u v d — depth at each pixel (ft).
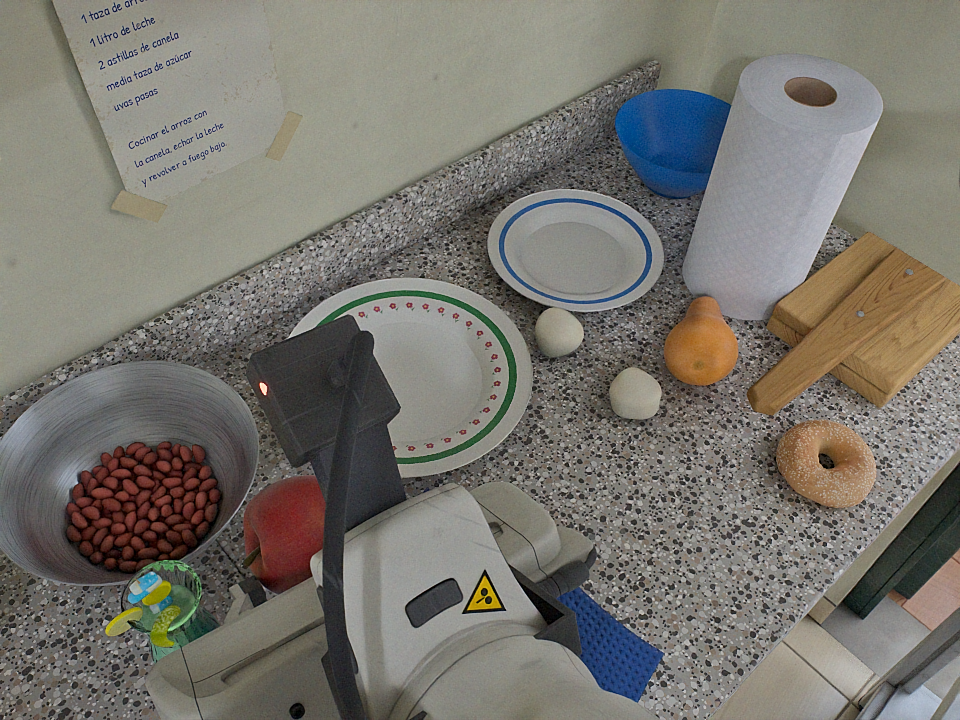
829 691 5.066
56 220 2.174
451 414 2.642
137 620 1.787
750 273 2.801
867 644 5.258
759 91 2.499
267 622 1.313
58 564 2.120
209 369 2.738
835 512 2.493
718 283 2.895
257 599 1.476
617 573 2.347
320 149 2.641
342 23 2.410
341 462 0.847
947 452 2.642
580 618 2.257
